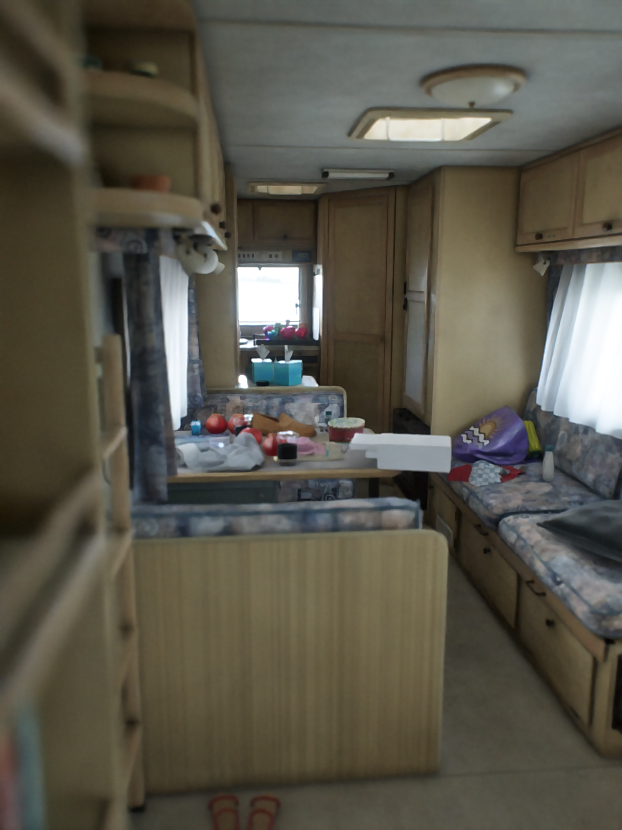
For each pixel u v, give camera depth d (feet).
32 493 1.757
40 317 1.671
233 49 5.535
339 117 7.872
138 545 5.628
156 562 5.673
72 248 1.646
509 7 4.692
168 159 5.086
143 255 5.916
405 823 5.785
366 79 6.363
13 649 1.211
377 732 6.207
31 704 1.875
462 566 10.704
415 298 12.954
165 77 4.973
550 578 7.316
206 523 5.719
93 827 1.970
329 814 5.876
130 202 4.264
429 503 12.489
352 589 5.898
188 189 5.142
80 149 1.580
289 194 14.357
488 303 11.849
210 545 5.689
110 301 6.461
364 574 5.880
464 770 6.396
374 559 5.861
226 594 5.792
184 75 4.983
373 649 6.034
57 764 1.919
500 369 12.113
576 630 6.870
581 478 9.947
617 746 6.573
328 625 5.944
